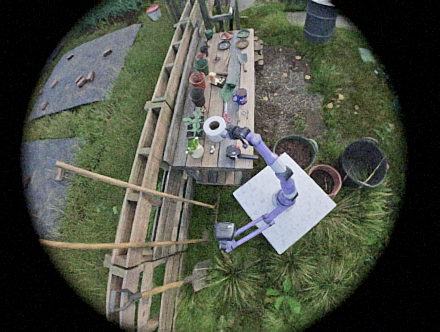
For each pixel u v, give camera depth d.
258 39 2.695
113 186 2.209
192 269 1.553
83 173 0.706
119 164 2.322
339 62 2.166
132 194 1.025
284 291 1.414
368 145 1.456
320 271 1.393
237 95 1.219
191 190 1.823
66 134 2.907
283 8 2.791
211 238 1.692
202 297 1.514
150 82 2.837
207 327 1.376
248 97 1.314
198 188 1.932
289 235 1.002
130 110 2.645
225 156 1.173
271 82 2.303
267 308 1.392
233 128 0.773
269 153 0.705
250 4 3.016
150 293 0.932
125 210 1.013
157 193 1.083
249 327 1.349
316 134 1.899
